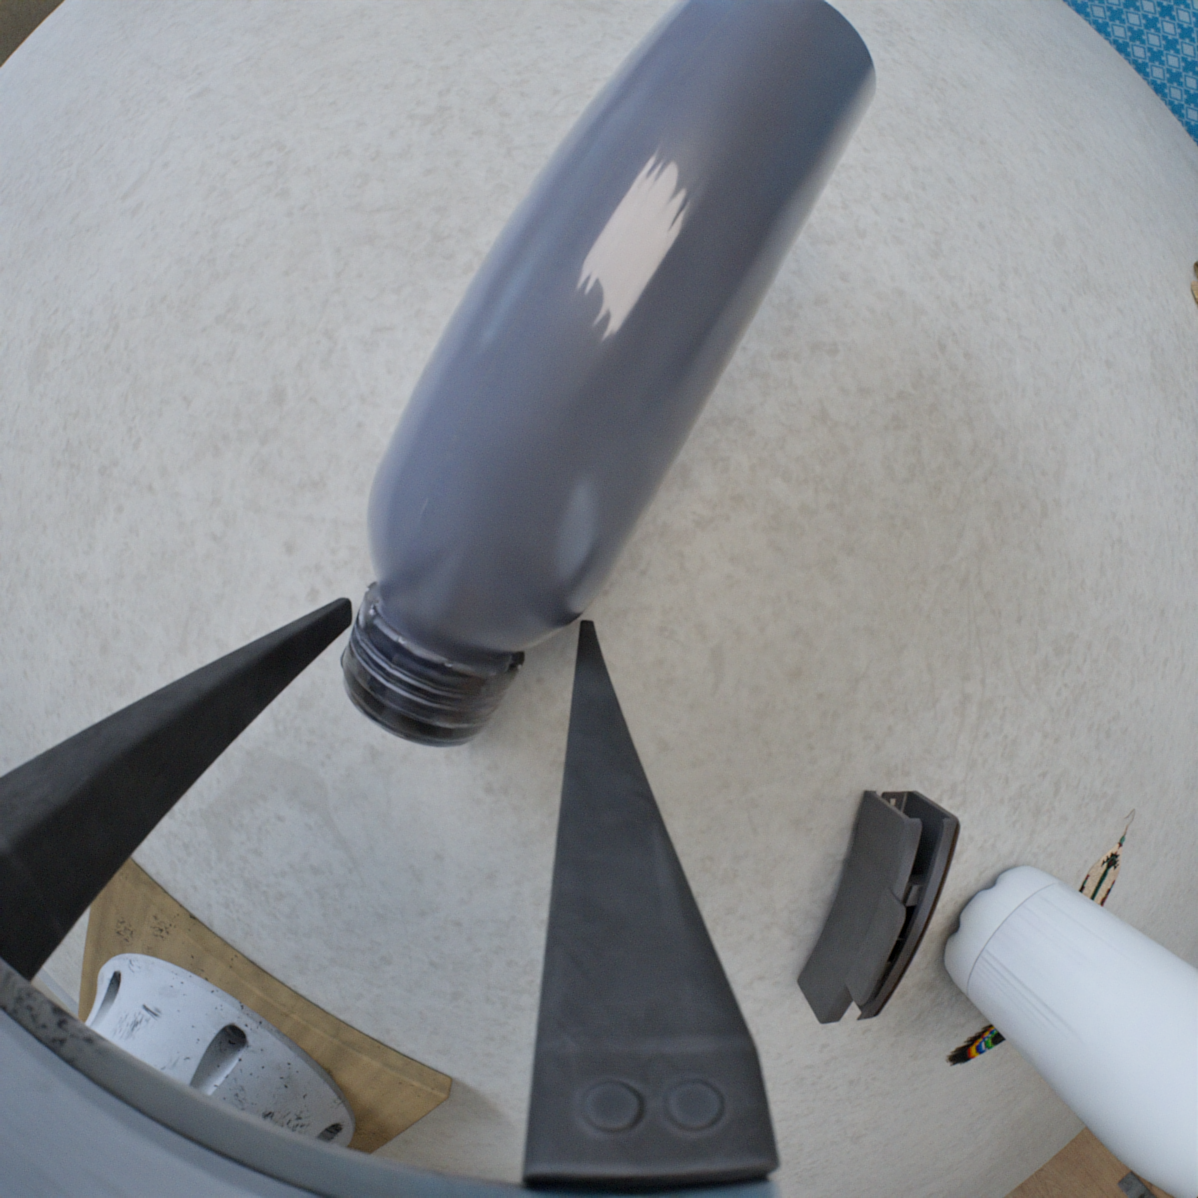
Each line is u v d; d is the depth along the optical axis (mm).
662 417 106
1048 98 166
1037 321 172
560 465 100
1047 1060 96
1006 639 178
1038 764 183
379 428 163
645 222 87
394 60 152
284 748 167
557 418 97
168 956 154
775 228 96
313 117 153
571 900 51
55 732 161
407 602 114
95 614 160
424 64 153
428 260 160
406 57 152
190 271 154
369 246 159
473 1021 176
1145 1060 58
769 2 69
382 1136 164
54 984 169
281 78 149
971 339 171
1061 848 187
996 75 164
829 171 99
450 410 99
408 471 104
